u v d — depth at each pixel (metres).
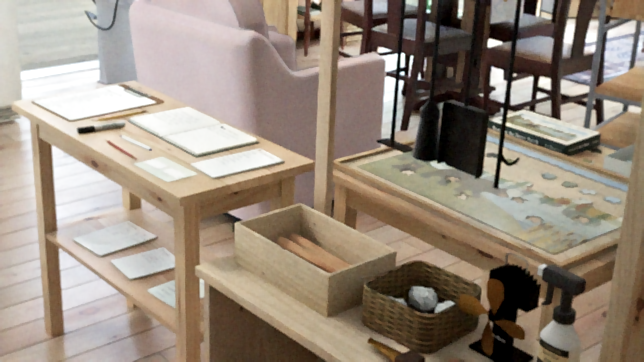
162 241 2.961
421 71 5.926
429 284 2.140
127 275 2.735
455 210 2.332
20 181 4.295
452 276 2.087
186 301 2.415
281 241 2.325
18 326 3.166
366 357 1.934
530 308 1.892
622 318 1.808
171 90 3.853
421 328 1.931
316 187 2.413
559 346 1.796
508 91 1.839
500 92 5.873
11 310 3.259
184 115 2.777
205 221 3.980
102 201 4.127
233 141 2.592
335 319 2.067
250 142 2.604
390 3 5.117
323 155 2.365
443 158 2.014
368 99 4.007
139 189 2.478
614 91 4.259
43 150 2.892
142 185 2.376
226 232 3.891
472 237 2.220
